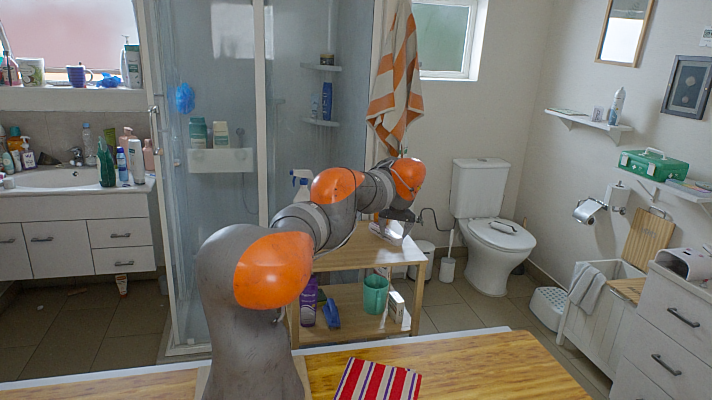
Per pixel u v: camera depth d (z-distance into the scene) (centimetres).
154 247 246.2
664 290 177.4
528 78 312.3
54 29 258.6
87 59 272.9
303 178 183.8
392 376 119.1
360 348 130.0
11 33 255.4
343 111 258.4
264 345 96.0
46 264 232.3
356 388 114.4
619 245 252.0
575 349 253.5
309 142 291.0
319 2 262.7
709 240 202.8
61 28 259.0
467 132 316.0
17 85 246.3
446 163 320.8
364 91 212.5
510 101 315.3
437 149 315.2
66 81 251.8
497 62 302.7
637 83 236.6
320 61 266.4
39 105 248.1
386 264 168.3
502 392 116.3
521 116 321.6
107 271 241.3
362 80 215.2
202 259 90.7
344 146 259.3
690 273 166.3
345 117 253.9
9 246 224.9
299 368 118.6
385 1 179.6
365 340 211.9
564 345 256.3
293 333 170.1
